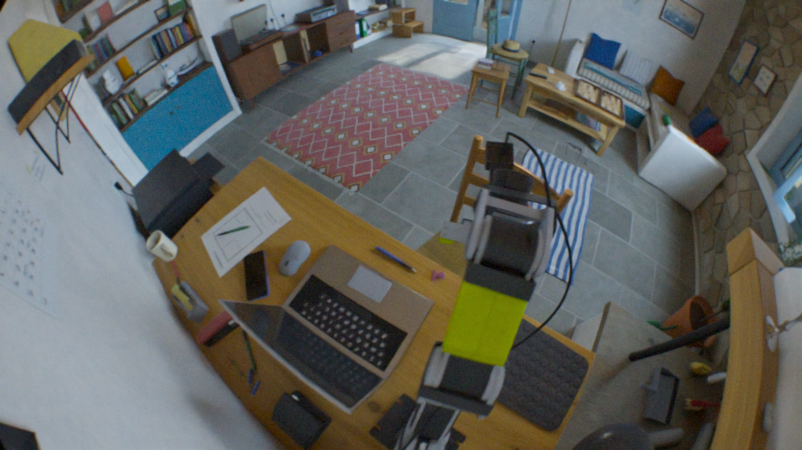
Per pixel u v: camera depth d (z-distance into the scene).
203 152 2.185
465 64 3.043
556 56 2.986
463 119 2.326
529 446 0.459
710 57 1.498
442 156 2.042
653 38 1.923
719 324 0.449
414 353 0.598
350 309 0.641
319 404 0.523
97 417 0.118
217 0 1.674
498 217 0.262
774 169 0.776
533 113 2.437
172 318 0.564
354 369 0.510
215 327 0.556
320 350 0.512
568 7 2.228
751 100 0.933
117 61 1.139
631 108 2.279
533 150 0.285
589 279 1.469
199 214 0.825
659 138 1.687
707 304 1.017
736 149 1.181
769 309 0.234
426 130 2.224
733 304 0.346
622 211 1.767
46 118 0.287
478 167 1.980
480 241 0.258
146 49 1.366
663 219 1.727
